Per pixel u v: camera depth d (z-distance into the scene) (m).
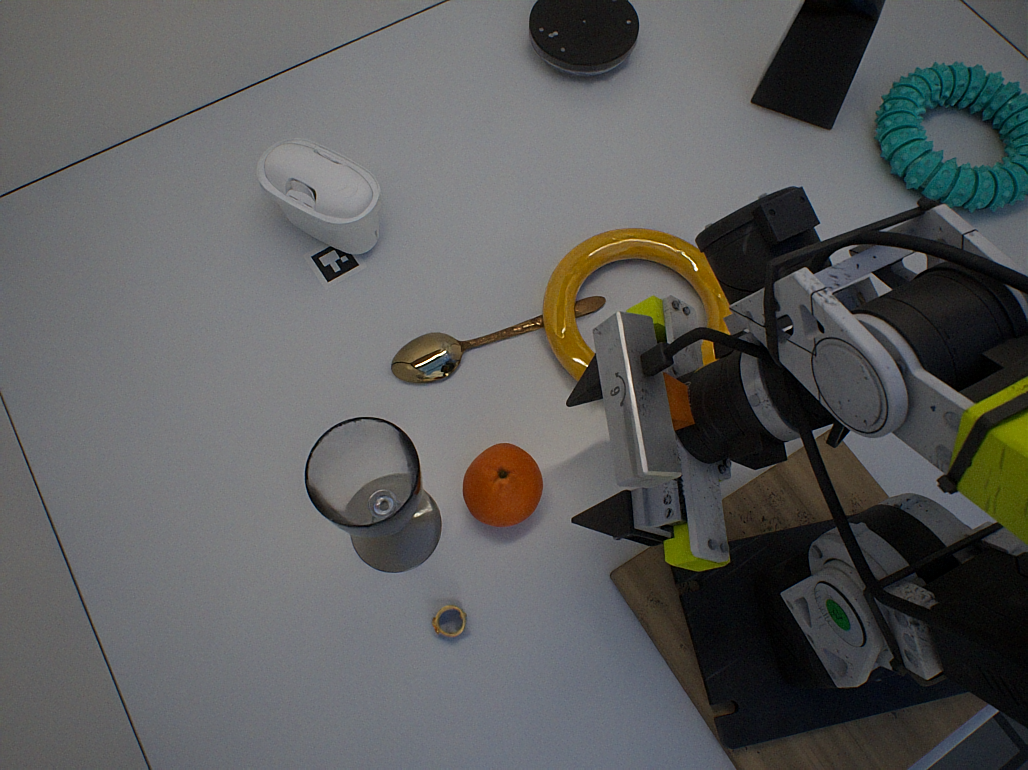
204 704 0.519
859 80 0.736
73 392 0.604
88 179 0.682
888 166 0.698
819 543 0.418
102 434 0.591
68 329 0.625
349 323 0.630
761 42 0.753
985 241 0.315
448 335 0.621
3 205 0.671
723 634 0.516
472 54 0.743
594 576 0.554
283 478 0.580
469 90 0.726
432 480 0.580
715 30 0.759
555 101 0.722
